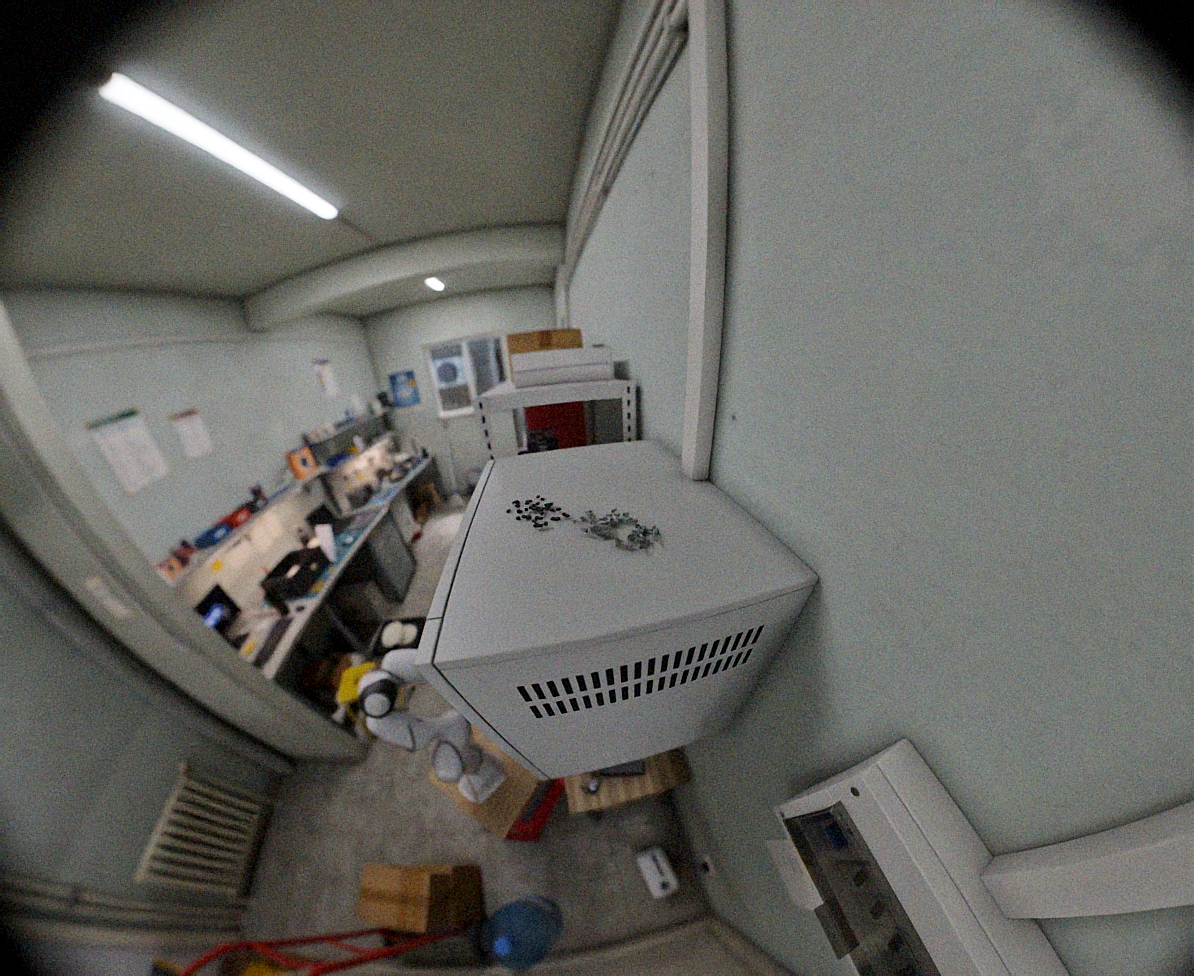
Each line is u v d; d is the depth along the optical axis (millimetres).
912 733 180
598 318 1065
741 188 218
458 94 347
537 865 1010
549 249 1594
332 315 2029
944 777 142
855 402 207
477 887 864
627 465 565
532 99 437
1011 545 109
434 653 222
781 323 258
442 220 1152
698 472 492
